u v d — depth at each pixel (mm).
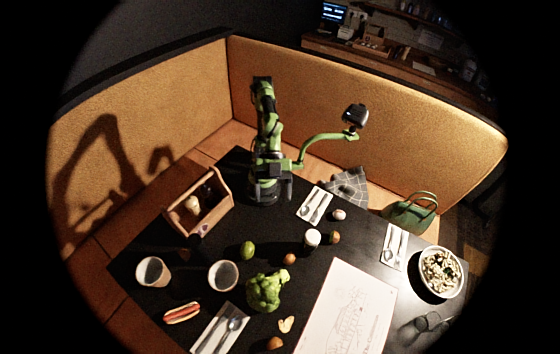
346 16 2377
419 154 1143
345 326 671
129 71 889
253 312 690
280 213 954
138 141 1140
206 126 1621
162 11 992
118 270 731
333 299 730
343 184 1344
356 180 1492
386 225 945
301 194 1031
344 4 2294
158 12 976
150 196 1306
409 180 1295
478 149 927
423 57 2199
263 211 955
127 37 907
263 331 652
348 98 1177
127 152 1105
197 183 766
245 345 621
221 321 653
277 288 696
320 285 763
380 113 1128
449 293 722
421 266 807
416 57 2192
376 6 1946
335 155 1508
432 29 1956
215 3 1256
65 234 914
